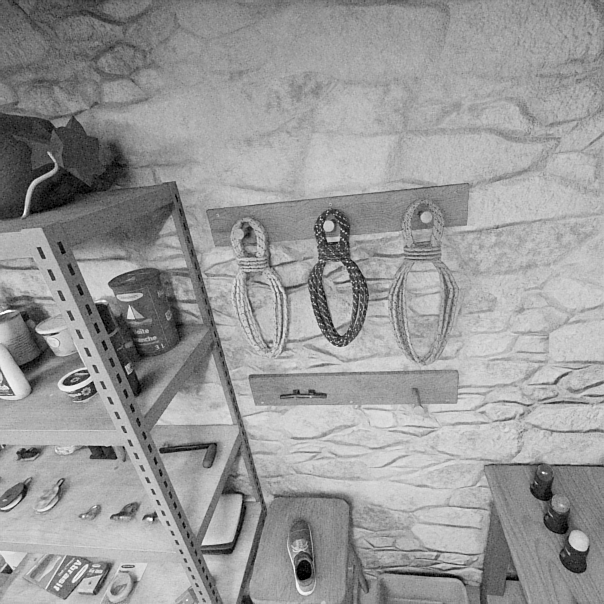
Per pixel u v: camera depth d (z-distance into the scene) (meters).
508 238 0.931
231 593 1.226
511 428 1.197
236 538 1.375
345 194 0.933
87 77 0.887
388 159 0.884
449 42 0.770
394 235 0.964
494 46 0.764
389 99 0.829
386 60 0.797
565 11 0.726
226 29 0.809
